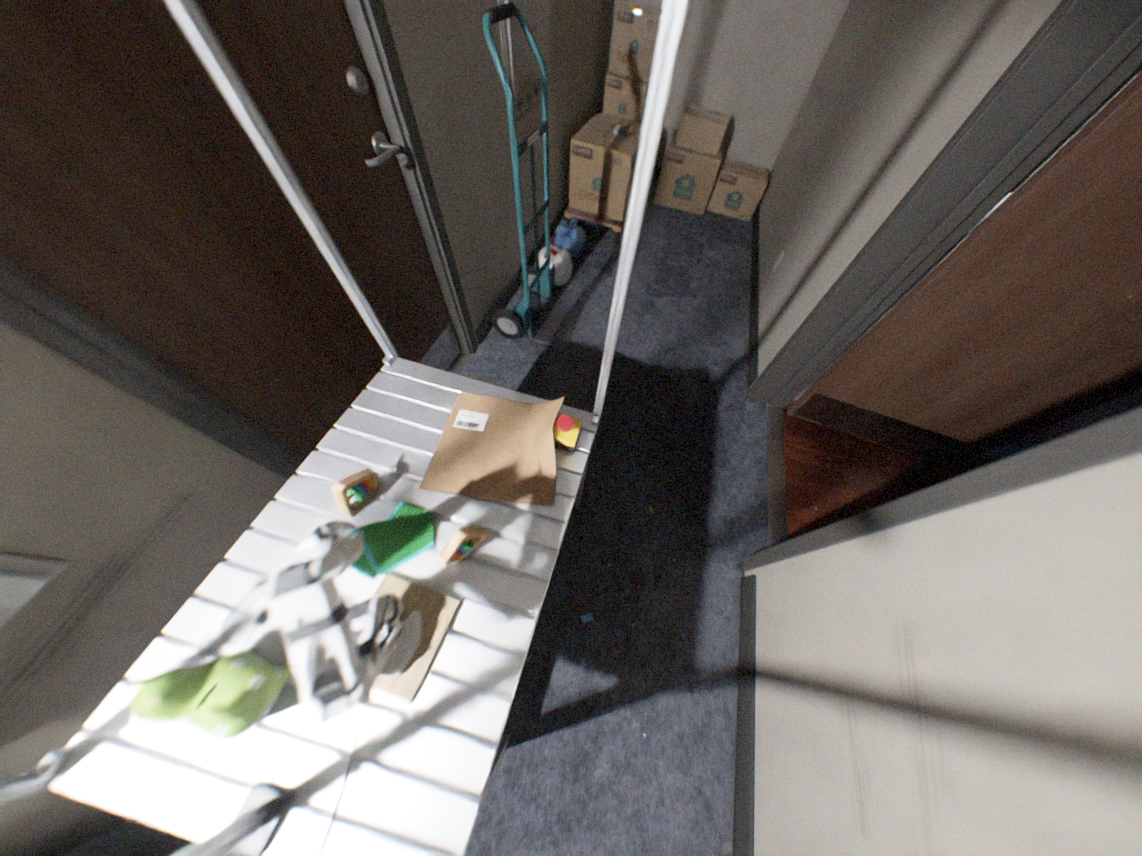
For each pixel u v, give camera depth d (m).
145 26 0.555
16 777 0.440
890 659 0.715
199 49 0.421
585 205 2.517
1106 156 0.841
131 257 0.610
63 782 0.466
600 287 2.318
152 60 0.571
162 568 0.747
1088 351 1.189
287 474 0.967
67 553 0.602
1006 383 1.370
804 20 2.322
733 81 2.645
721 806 1.044
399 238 1.203
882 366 1.484
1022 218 0.976
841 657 0.836
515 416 0.858
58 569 0.582
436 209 1.254
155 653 0.546
